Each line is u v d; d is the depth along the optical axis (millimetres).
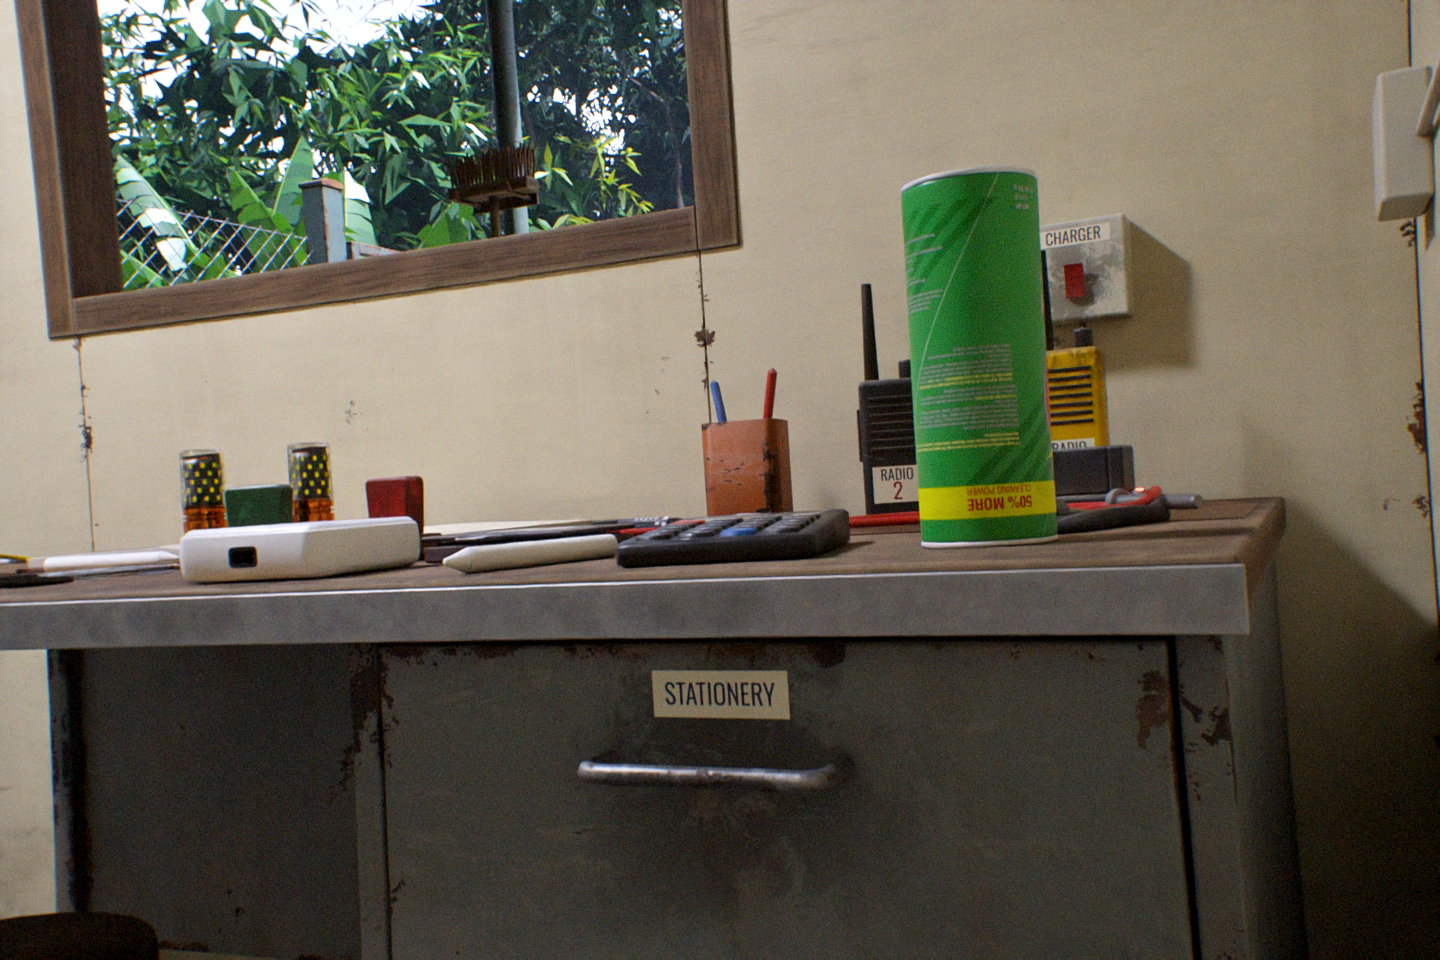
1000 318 606
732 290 1279
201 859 1524
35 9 1652
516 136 3074
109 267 1699
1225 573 480
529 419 1382
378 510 888
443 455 1429
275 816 1478
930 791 559
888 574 534
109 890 1583
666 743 613
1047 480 618
